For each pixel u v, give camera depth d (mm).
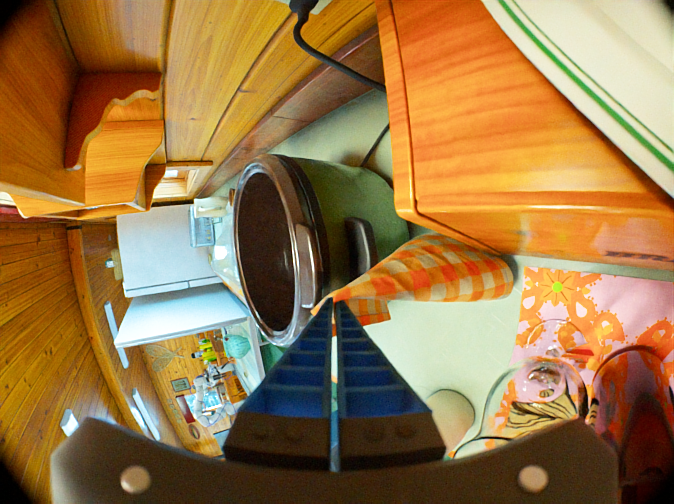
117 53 157
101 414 1542
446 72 89
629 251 78
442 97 94
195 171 891
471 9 69
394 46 106
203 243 1563
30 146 92
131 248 1567
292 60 280
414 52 99
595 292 156
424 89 100
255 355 1747
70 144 169
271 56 264
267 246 424
